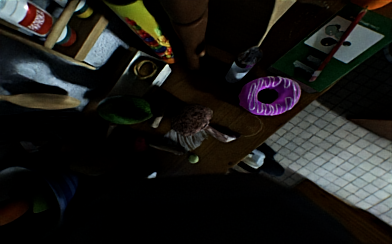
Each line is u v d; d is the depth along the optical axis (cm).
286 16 17.8
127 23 12.1
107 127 23.4
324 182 90.0
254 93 16.2
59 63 17.6
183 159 22.4
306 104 17.9
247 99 16.4
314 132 89.7
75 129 27.6
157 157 23.6
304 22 17.4
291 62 16.6
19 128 17.0
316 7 17.0
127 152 25.0
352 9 15.0
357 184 85.8
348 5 15.0
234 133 20.3
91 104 26.3
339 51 15.5
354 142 85.0
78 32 14.5
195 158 20.0
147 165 24.1
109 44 20.9
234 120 20.1
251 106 16.4
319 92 17.5
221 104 20.5
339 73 15.6
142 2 9.6
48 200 20.2
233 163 20.5
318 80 16.1
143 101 14.4
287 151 94.1
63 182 20.6
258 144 19.5
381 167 82.5
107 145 24.9
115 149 25.6
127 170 23.7
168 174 23.2
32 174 25.9
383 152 81.9
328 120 87.5
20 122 16.5
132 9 10.0
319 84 16.1
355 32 15.0
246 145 19.9
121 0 12.4
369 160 83.7
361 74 82.2
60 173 21.6
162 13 11.5
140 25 11.9
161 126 23.0
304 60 16.3
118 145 25.4
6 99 12.7
